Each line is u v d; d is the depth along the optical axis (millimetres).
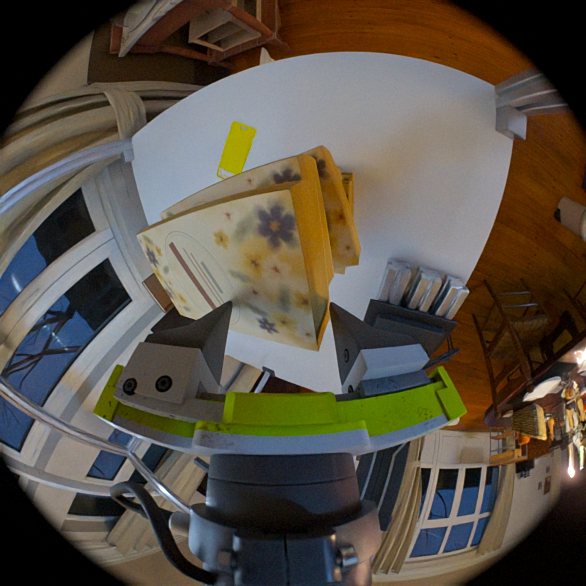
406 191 220
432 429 56
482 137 107
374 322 342
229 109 215
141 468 406
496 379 578
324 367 625
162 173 356
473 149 128
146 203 454
